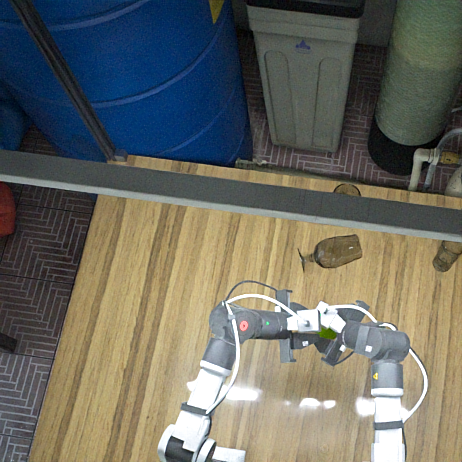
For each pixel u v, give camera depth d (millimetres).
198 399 927
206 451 929
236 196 620
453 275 1468
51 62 1189
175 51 1451
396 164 2273
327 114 2114
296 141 2319
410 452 1364
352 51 1773
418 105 1911
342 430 1377
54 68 1204
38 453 1371
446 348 1423
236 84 1849
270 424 1382
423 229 608
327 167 2353
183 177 626
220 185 623
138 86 1482
